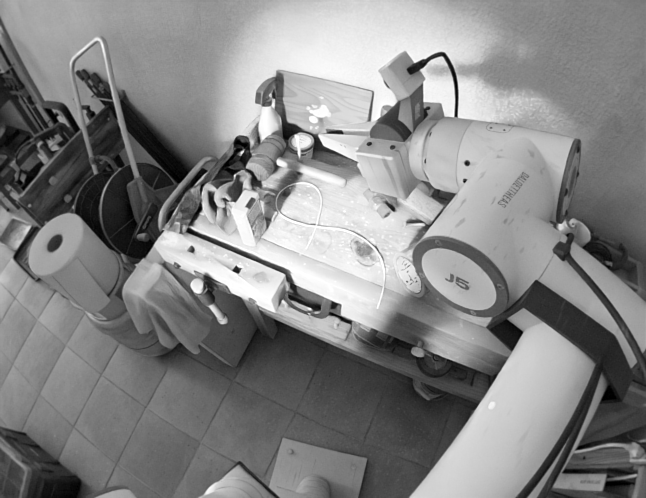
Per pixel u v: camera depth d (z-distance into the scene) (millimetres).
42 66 1275
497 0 511
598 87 542
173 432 1373
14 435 1156
